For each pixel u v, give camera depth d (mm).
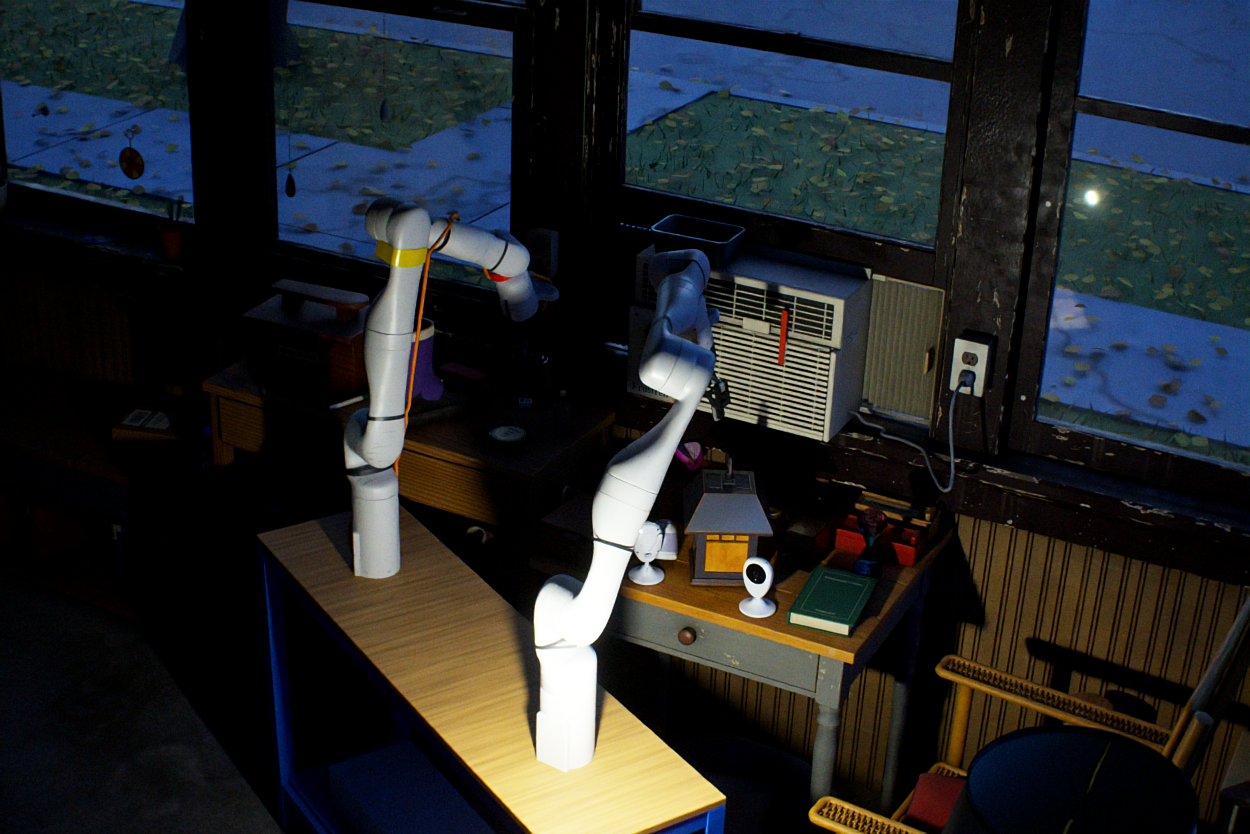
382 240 3271
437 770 3785
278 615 3717
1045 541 3753
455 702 3151
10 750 4154
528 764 2997
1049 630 3826
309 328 4038
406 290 3295
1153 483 3647
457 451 3829
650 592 3537
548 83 3897
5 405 4783
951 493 3793
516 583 3892
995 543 3810
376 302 3303
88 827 3917
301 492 4297
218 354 4592
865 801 4156
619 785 2955
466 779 3012
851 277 3755
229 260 4511
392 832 3587
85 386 4915
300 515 4248
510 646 3323
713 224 3852
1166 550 3610
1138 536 3628
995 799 1889
